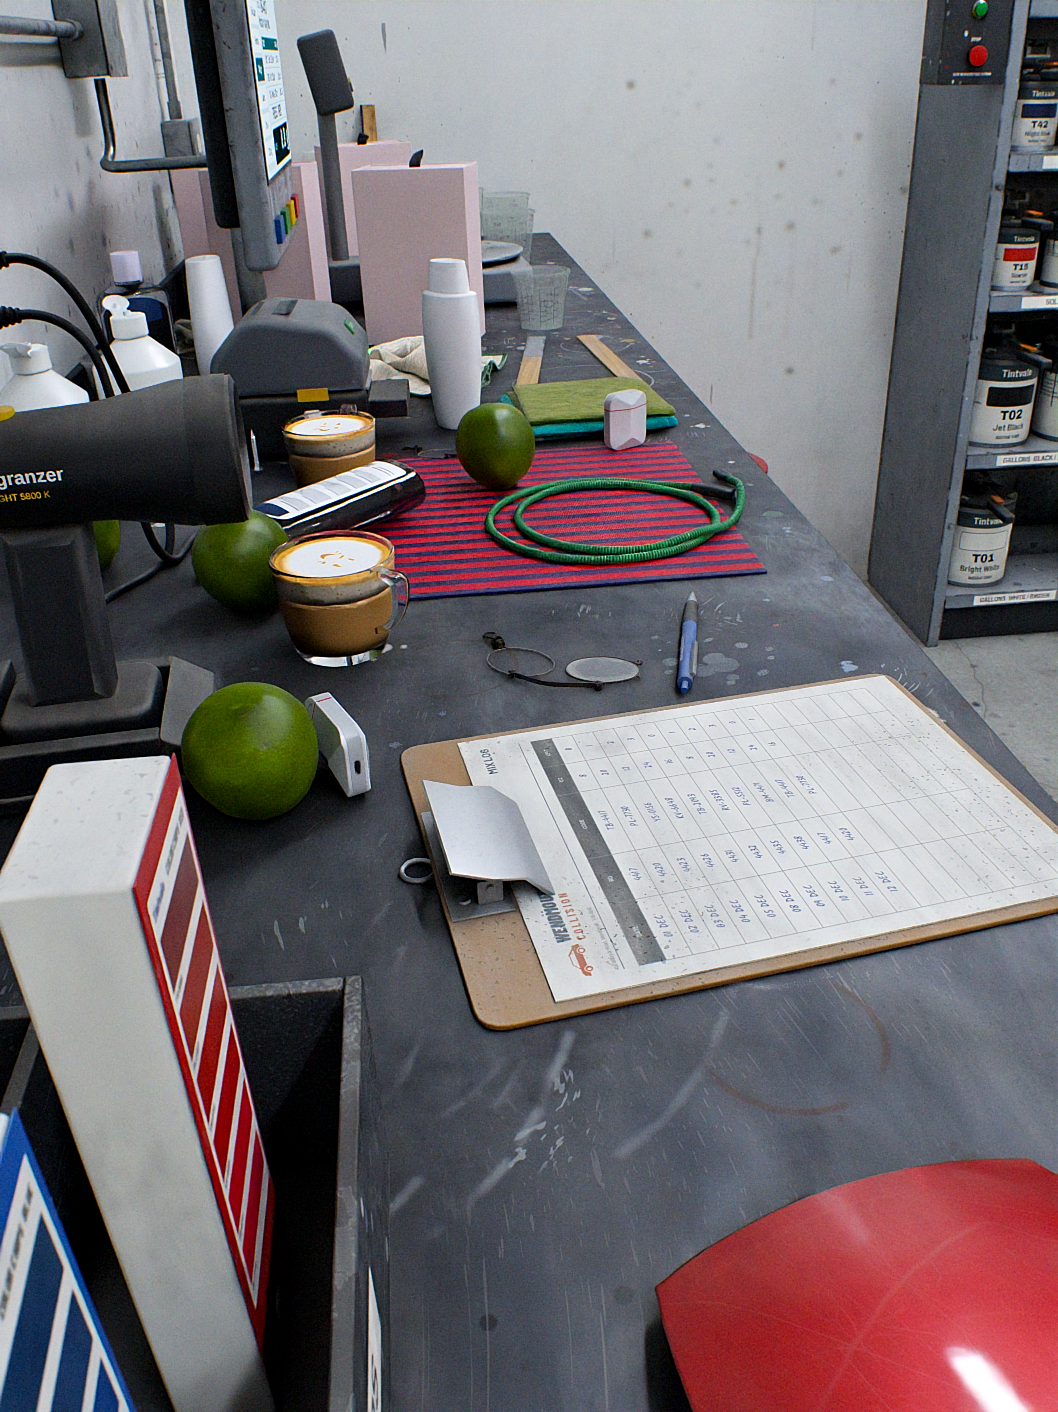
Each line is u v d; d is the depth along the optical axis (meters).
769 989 0.493
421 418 1.270
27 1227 0.184
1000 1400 0.302
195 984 0.281
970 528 2.609
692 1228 0.394
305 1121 0.403
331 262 1.809
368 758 0.624
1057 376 2.482
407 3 2.290
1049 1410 0.298
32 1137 0.342
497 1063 0.462
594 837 0.584
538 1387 0.348
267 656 0.781
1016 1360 0.313
